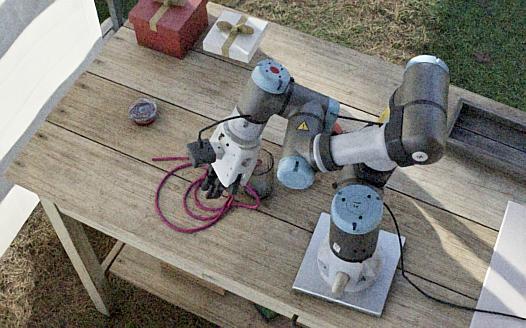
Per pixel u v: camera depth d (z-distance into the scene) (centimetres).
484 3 294.4
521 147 160.9
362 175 132.6
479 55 278.7
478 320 139.9
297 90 128.5
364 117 168.1
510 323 139.2
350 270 138.7
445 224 152.1
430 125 112.1
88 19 231.6
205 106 171.5
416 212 154.0
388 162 132.8
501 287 143.5
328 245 140.1
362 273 141.0
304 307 143.2
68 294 229.9
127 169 162.6
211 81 175.7
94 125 169.8
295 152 122.8
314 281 144.6
